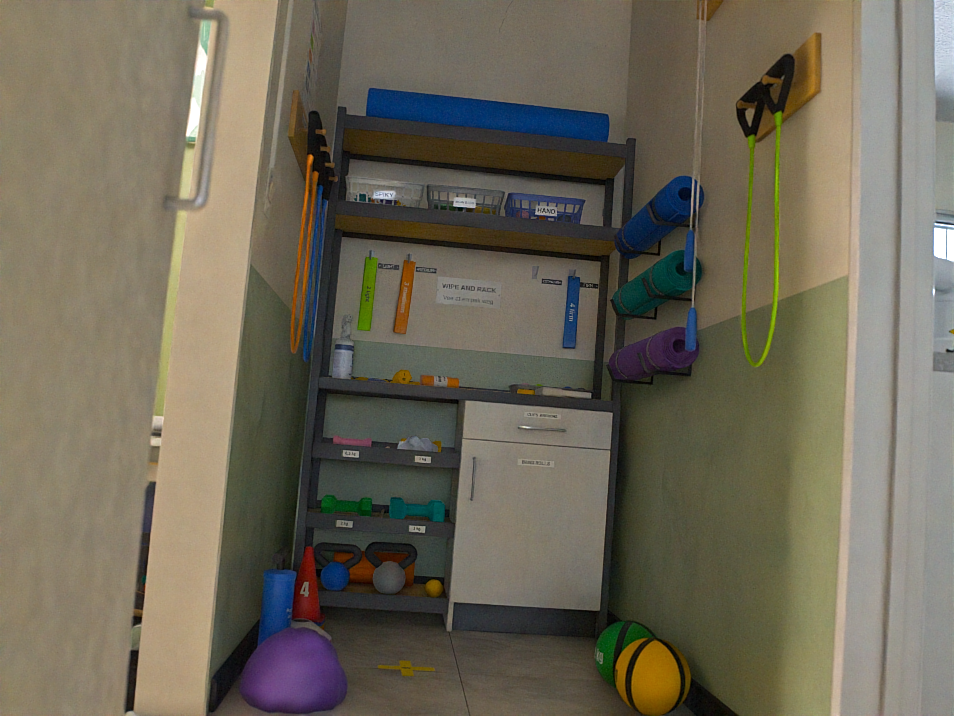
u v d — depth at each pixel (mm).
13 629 730
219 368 1902
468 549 2927
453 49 3509
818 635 1588
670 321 2701
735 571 2010
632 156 3137
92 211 837
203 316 1909
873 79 1611
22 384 714
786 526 1767
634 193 3299
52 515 800
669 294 2455
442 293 3405
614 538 3152
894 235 1584
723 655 2032
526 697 2202
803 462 1718
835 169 1683
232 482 1960
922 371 1563
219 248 1927
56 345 779
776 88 1966
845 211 1630
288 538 3098
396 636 2780
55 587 819
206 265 1921
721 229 2308
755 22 2171
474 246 3401
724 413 2174
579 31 3567
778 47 2012
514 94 3514
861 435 1540
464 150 3257
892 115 1607
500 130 3101
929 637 1619
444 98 3116
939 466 1654
